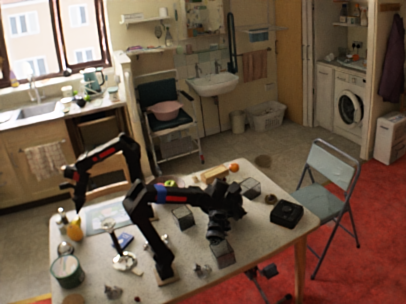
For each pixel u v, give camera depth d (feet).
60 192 7.263
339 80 11.236
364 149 9.903
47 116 6.925
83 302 2.552
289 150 10.877
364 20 10.854
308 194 6.135
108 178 8.940
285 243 3.787
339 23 11.788
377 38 8.831
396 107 10.389
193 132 11.775
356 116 10.166
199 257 3.519
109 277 3.014
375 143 9.690
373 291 5.008
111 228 3.044
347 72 10.585
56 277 2.610
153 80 10.402
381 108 9.769
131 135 8.398
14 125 6.258
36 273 4.818
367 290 5.052
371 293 4.967
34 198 6.776
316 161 6.159
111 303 2.644
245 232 4.010
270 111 12.821
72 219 3.750
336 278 5.442
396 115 9.588
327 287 5.234
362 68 10.058
